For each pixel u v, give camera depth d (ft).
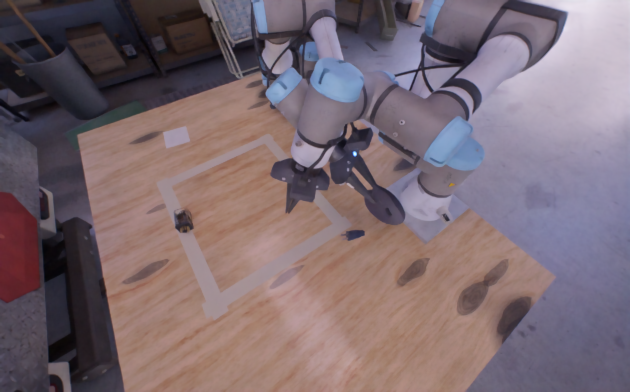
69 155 5.935
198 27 7.920
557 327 3.794
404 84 7.827
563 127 6.604
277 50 1.944
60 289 4.105
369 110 1.052
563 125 6.653
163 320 1.605
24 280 2.104
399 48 9.295
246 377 1.430
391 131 1.028
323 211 2.100
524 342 3.675
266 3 1.534
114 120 6.598
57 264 3.541
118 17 8.043
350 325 1.591
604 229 4.796
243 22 7.180
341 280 1.759
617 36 9.973
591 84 7.859
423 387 1.406
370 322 1.601
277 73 2.252
